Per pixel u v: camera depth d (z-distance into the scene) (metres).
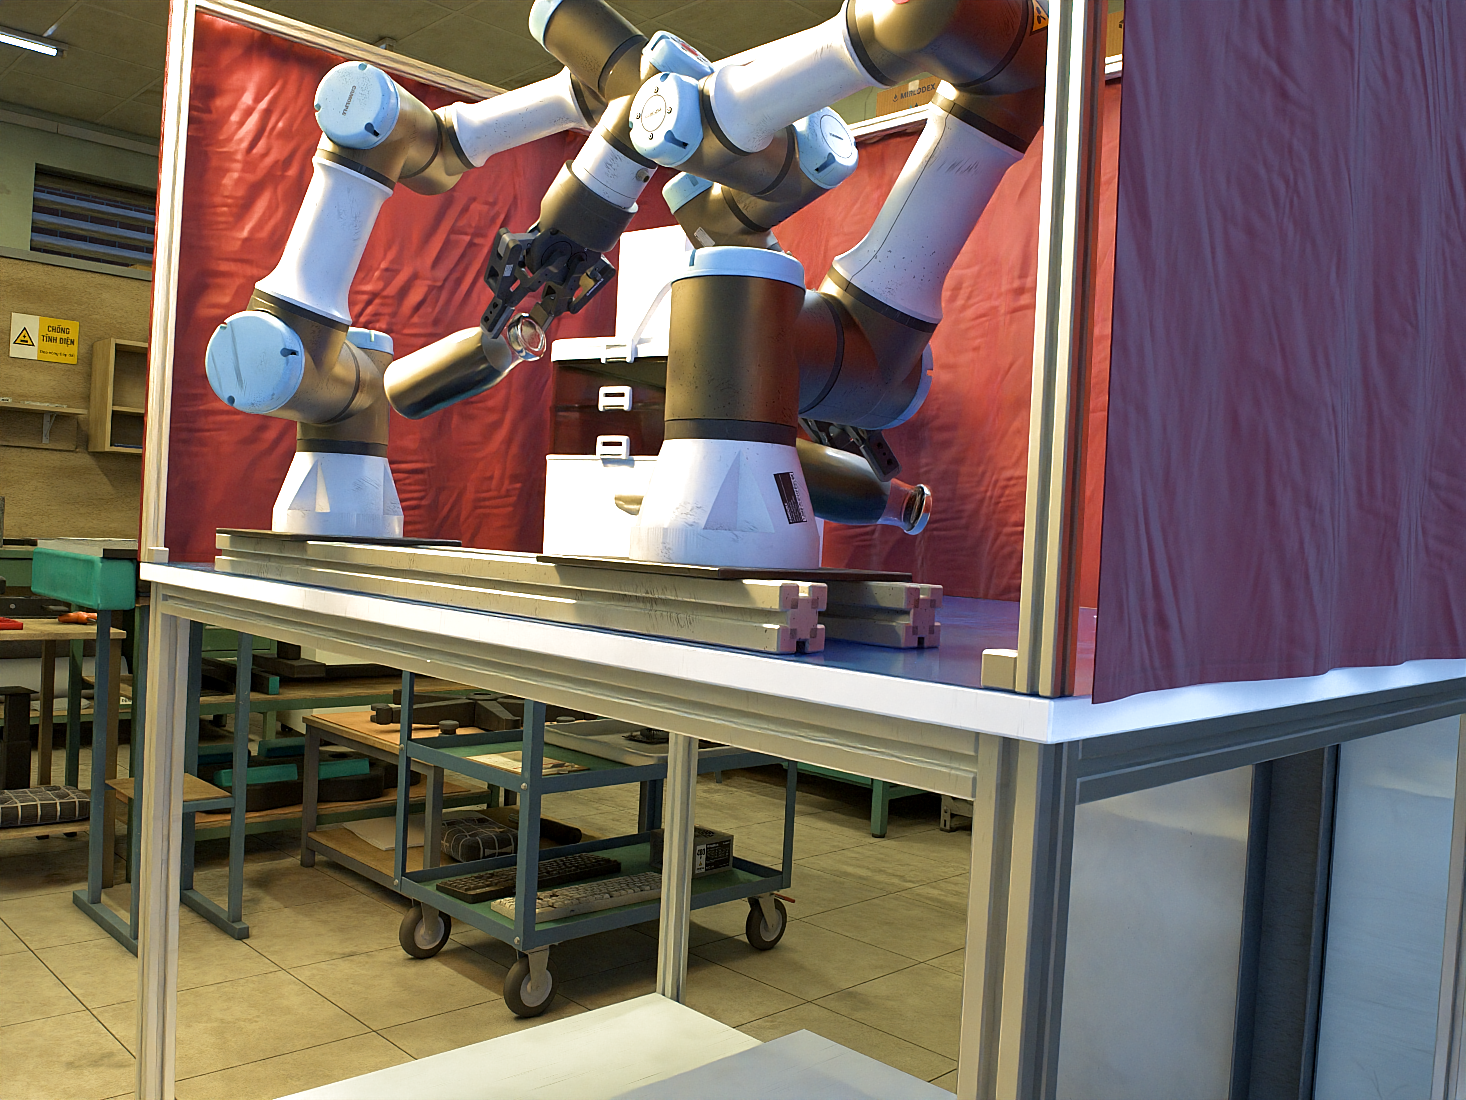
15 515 4.892
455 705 3.287
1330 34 0.706
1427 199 0.843
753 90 0.824
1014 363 1.588
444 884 2.686
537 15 1.026
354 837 3.331
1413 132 0.820
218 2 1.421
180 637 1.399
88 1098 1.955
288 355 1.068
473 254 1.714
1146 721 0.606
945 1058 2.320
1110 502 0.531
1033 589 0.552
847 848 3.911
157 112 6.733
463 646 0.912
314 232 1.073
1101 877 1.637
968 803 4.205
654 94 0.860
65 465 5.019
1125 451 0.541
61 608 3.128
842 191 1.815
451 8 5.204
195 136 1.443
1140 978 1.591
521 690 0.856
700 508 0.768
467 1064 1.673
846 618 0.794
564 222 1.052
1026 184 1.586
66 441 5.002
